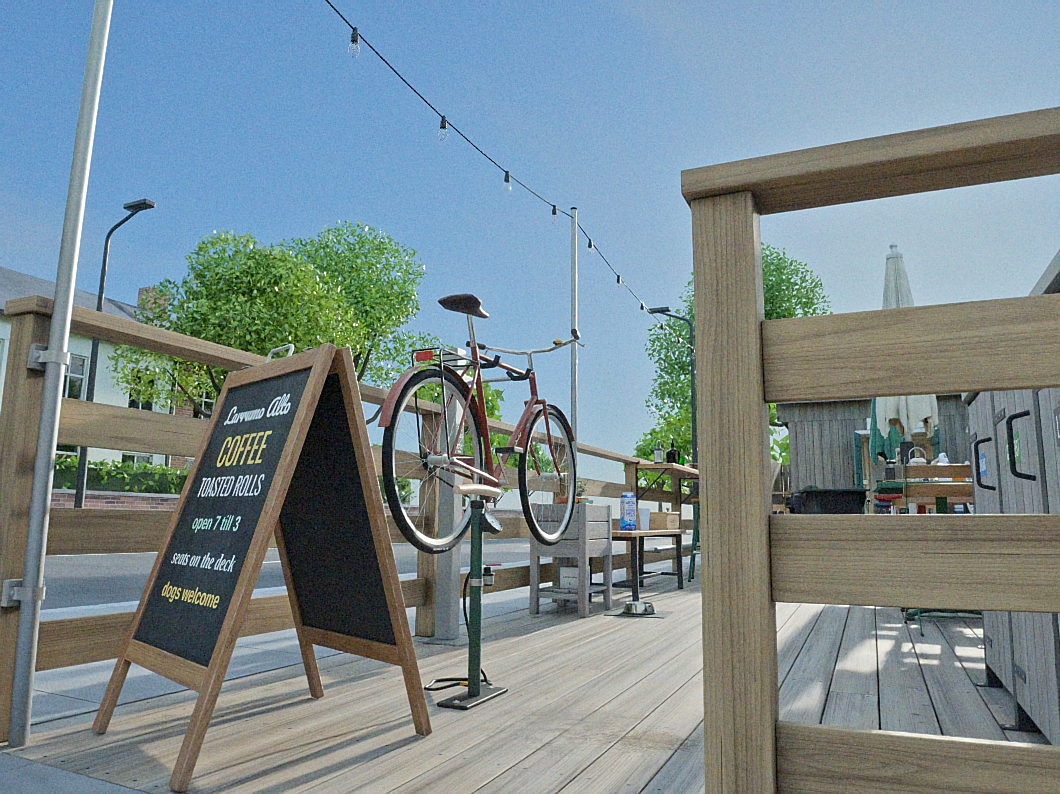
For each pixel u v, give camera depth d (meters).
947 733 1.835
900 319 1.006
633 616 4.104
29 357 1.766
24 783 1.406
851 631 3.579
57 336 1.780
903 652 2.993
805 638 3.364
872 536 0.980
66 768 1.504
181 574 1.780
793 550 1.019
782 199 1.120
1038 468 1.497
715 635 1.012
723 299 1.079
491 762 1.620
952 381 0.968
